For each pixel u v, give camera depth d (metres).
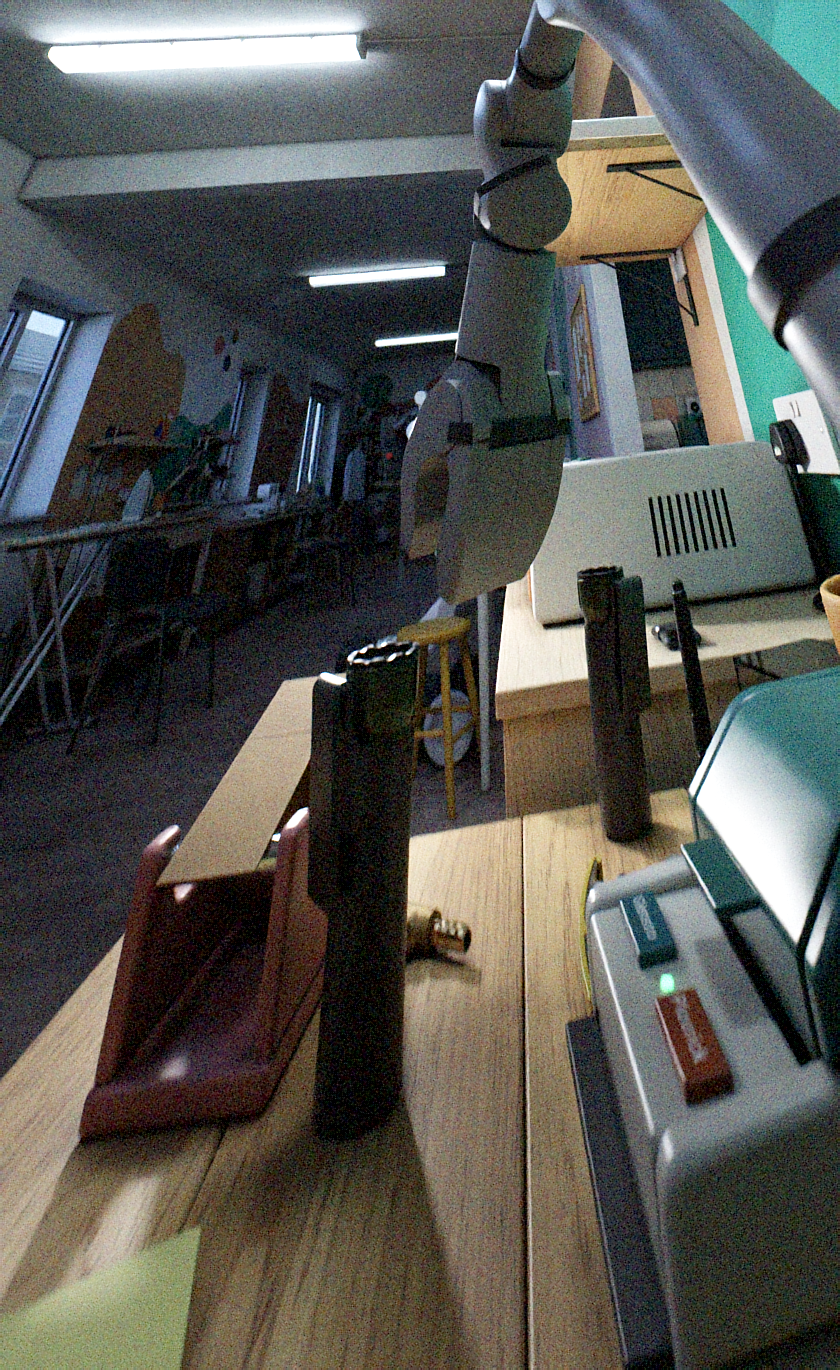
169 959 0.294
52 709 3.510
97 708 3.430
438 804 2.010
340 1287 0.192
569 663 0.549
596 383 2.783
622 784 0.410
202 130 3.785
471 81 3.623
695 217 1.148
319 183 3.939
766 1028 0.185
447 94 3.720
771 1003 0.215
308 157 3.981
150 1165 0.235
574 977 0.297
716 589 0.697
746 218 0.133
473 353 0.397
